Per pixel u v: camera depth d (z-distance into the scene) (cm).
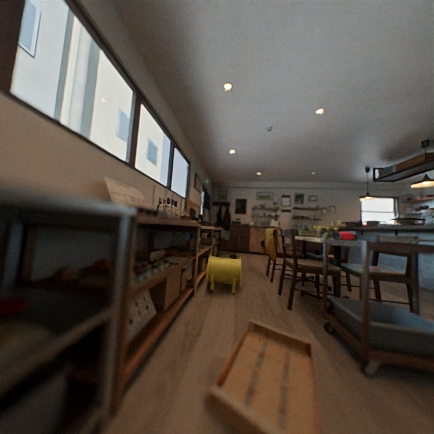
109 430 53.1
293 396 67.4
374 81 162.4
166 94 194.9
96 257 112.4
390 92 173.4
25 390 50.4
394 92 173.2
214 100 199.4
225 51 143.6
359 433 56.6
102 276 83.0
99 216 58.9
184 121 242.8
